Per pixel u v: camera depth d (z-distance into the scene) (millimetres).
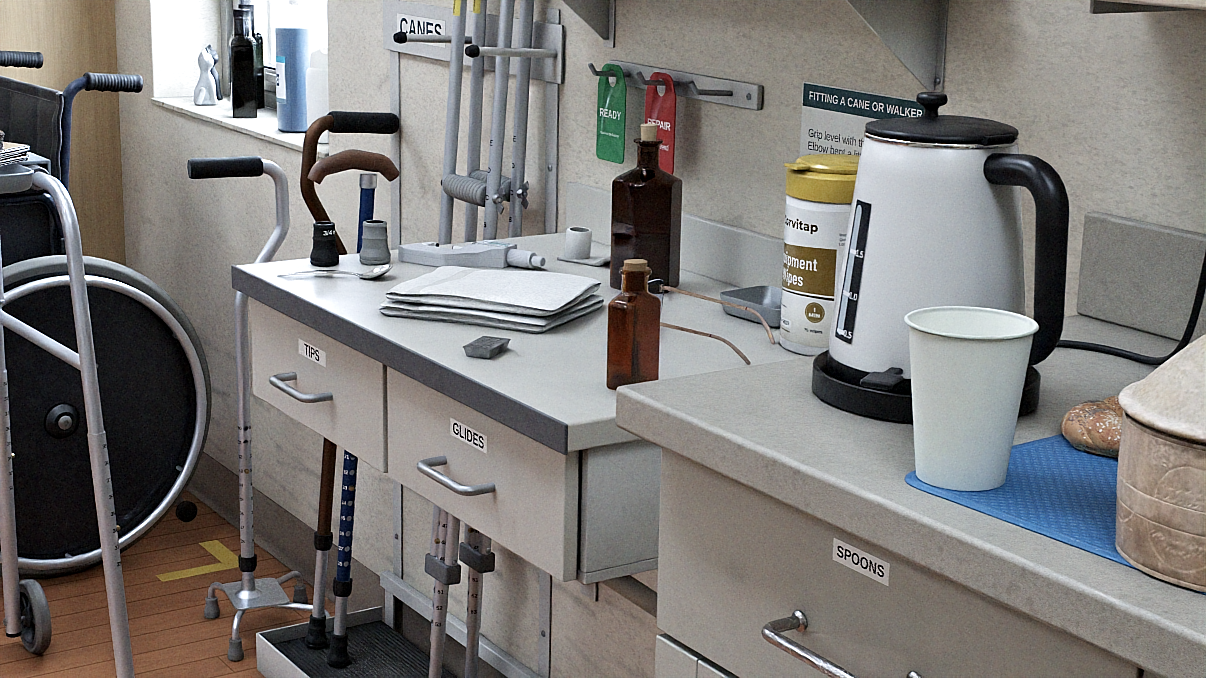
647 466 1759
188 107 3781
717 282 2279
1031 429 1420
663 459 1540
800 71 2133
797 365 1589
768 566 1435
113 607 2746
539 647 2795
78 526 3487
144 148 4009
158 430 3548
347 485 2964
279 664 3022
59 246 3396
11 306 3319
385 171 2876
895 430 1409
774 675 1445
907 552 1236
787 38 2146
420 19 2872
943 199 1405
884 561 1318
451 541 2716
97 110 4090
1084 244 1780
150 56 3912
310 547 3488
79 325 2676
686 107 2327
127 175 4122
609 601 2618
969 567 1187
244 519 3194
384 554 3227
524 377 1835
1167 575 1112
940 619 1276
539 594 2776
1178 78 1687
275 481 3606
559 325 2047
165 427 3556
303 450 3473
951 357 1240
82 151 4091
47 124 3460
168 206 3927
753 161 2225
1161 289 1708
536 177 2652
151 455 3550
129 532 3522
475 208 2734
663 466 1541
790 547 1409
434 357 1902
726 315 2110
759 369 1574
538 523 1772
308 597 3420
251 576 3225
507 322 2022
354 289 2198
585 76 2514
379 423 2042
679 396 1488
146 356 3501
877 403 1431
